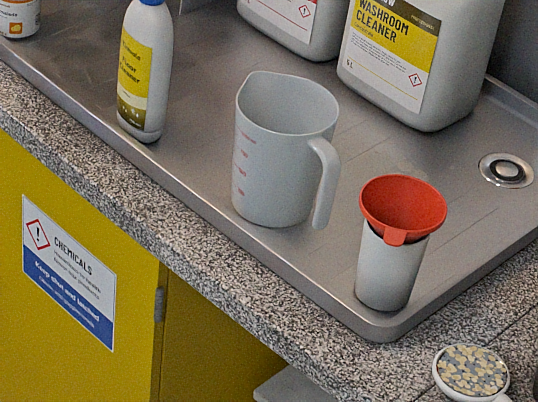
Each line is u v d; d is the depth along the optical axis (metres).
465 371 1.411
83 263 1.748
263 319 1.449
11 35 1.729
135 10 1.531
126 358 1.778
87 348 1.839
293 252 1.535
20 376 2.025
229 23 1.884
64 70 1.710
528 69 1.866
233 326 1.870
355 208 1.622
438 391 1.420
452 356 1.423
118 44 1.784
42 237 1.794
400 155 1.725
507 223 1.665
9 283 1.918
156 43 1.534
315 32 1.814
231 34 1.863
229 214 1.522
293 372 1.991
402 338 1.472
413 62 1.717
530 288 1.586
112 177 1.572
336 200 1.625
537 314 1.552
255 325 1.462
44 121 1.626
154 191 1.570
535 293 1.580
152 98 1.581
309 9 1.797
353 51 1.776
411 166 1.713
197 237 1.525
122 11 1.850
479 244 1.621
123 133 1.594
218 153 1.646
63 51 1.743
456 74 1.725
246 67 1.806
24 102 1.647
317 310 1.476
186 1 1.867
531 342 1.513
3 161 1.784
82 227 1.714
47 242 1.790
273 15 1.842
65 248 1.764
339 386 1.412
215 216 1.530
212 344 1.847
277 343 1.450
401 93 1.752
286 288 1.493
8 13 1.707
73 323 1.836
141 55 1.546
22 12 1.712
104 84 1.706
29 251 1.835
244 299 1.463
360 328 1.448
